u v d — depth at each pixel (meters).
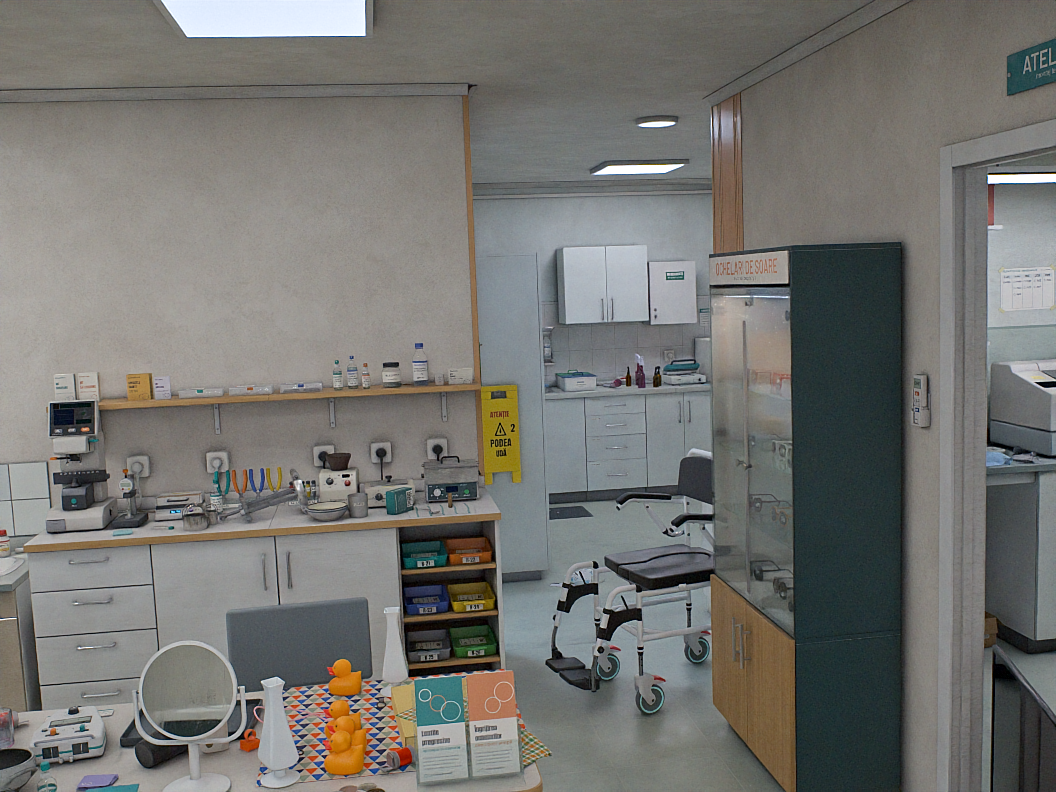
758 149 4.446
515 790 2.161
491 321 6.169
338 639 3.172
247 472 4.463
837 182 3.720
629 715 4.323
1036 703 2.816
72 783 2.257
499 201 8.783
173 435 4.401
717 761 3.877
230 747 2.416
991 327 5.247
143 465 4.349
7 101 4.168
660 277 8.780
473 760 2.211
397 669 2.681
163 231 4.314
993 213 4.942
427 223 4.475
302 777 2.250
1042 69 2.546
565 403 8.426
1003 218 5.199
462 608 4.148
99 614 3.903
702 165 7.975
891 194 3.341
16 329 4.263
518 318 6.192
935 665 3.224
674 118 5.516
